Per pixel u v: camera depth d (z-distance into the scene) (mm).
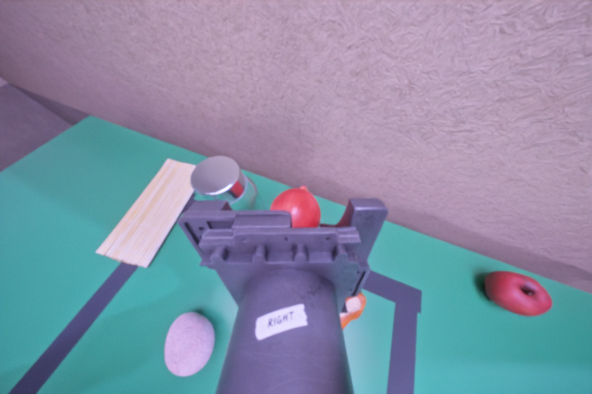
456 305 278
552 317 271
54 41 483
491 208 350
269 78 307
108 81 548
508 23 159
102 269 300
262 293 73
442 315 272
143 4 287
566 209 287
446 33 179
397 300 281
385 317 270
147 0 278
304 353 56
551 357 248
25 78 859
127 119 762
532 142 228
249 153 569
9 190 376
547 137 217
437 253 318
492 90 202
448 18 171
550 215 309
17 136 1160
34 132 1216
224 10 245
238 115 428
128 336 256
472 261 312
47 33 465
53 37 469
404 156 330
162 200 358
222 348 250
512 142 238
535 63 172
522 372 240
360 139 338
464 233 458
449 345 254
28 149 1218
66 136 458
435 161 311
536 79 181
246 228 74
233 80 343
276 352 55
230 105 409
